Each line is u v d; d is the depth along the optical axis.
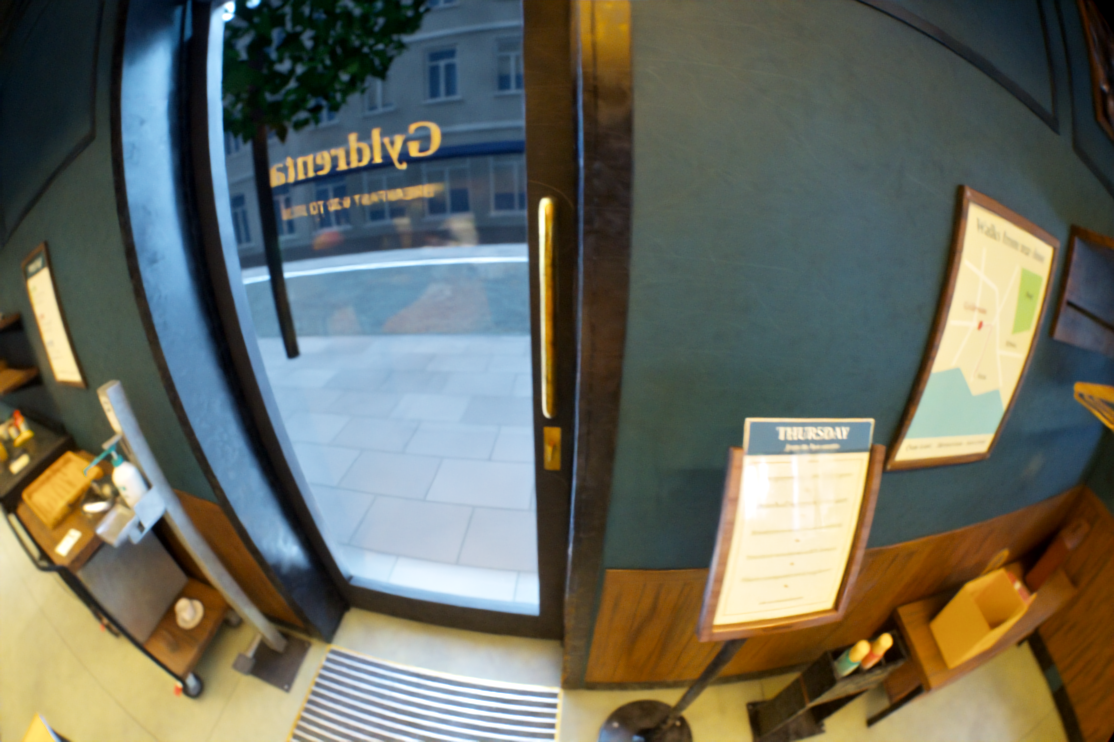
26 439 0.907
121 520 0.643
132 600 0.886
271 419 0.986
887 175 0.374
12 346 0.857
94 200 0.493
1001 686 0.536
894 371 0.510
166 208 0.608
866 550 0.714
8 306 0.724
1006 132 0.255
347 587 1.368
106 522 0.618
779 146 0.395
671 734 0.953
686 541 0.731
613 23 0.348
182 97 0.537
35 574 0.952
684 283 0.502
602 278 0.508
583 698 1.137
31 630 0.641
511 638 1.378
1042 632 0.530
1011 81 0.195
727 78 0.365
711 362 0.550
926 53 0.256
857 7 0.260
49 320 0.687
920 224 0.392
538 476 0.950
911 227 0.399
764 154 0.405
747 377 0.554
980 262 0.377
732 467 0.426
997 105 0.239
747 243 0.464
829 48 0.309
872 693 0.871
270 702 0.983
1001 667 0.612
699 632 0.450
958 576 0.784
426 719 1.049
